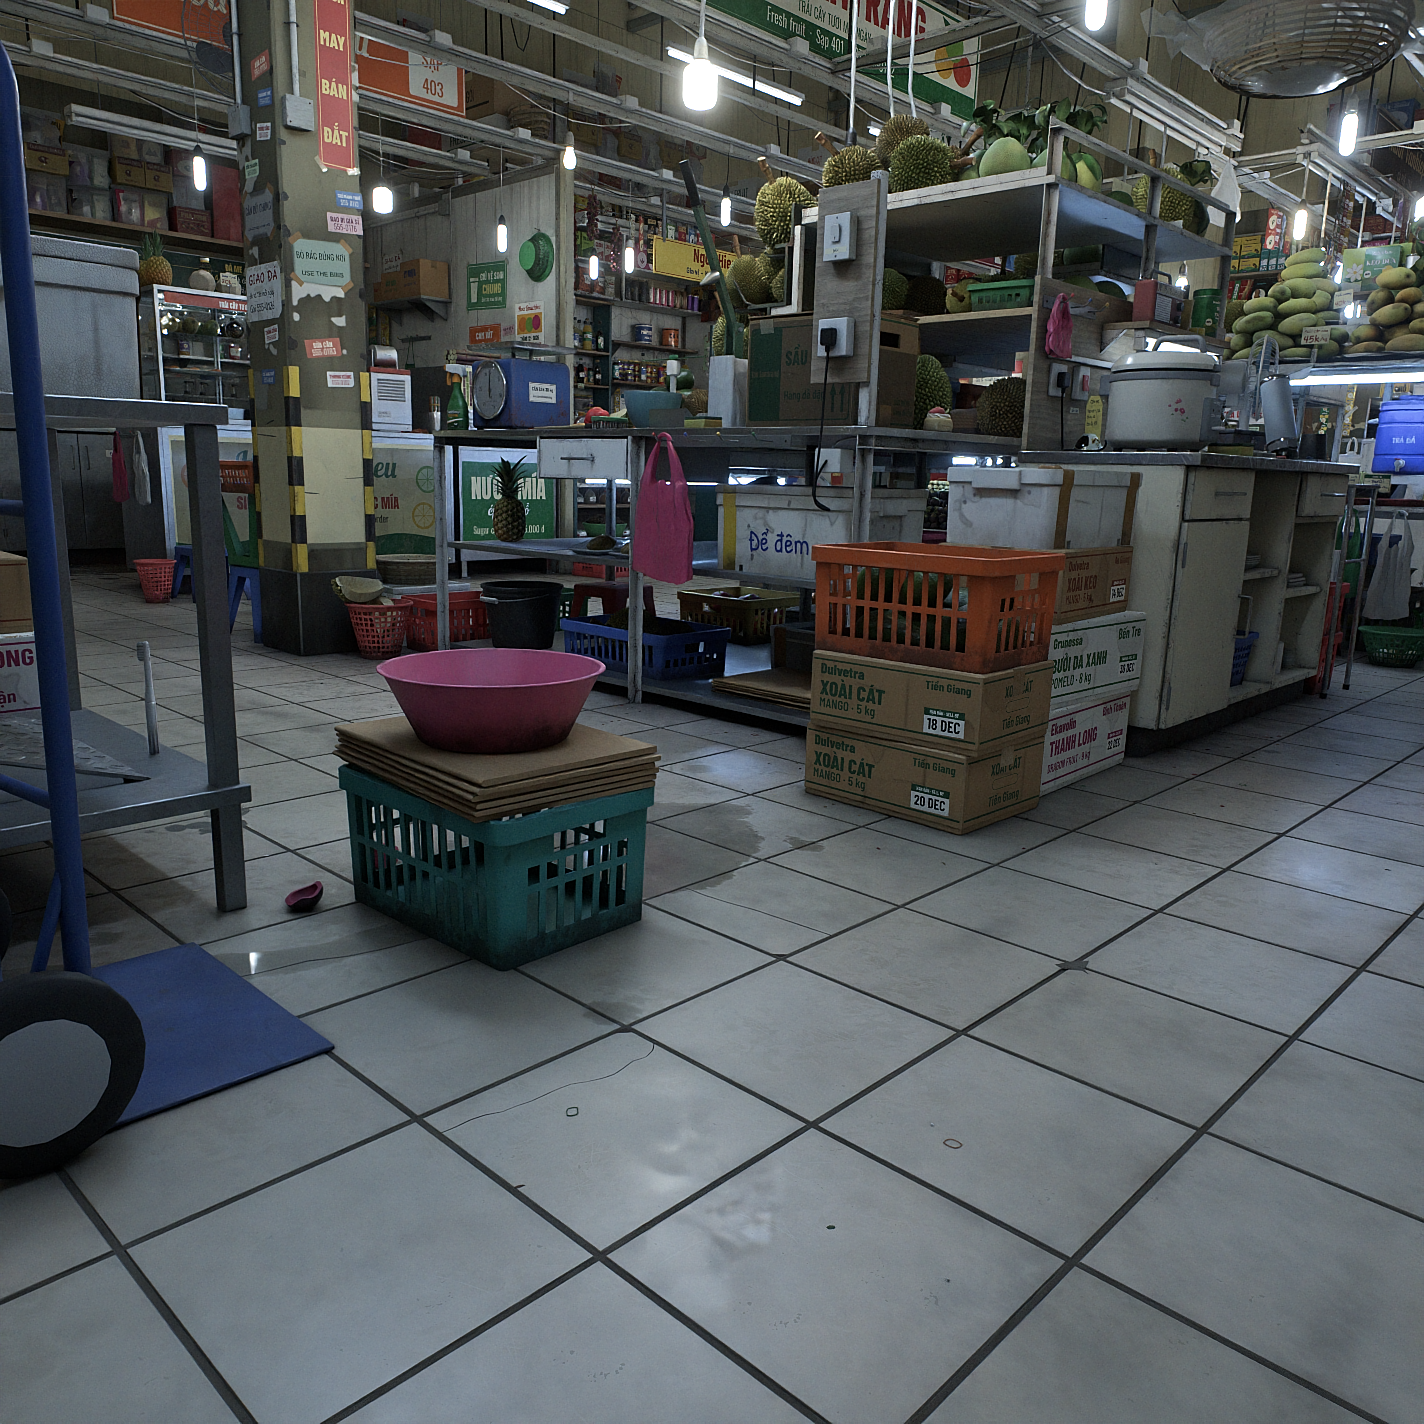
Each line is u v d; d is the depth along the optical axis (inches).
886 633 90.59
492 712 62.12
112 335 59.36
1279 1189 44.39
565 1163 44.84
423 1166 44.42
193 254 312.66
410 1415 32.78
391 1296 37.43
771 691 122.71
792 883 76.16
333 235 152.93
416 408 278.16
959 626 86.59
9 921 57.15
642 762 65.76
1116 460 110.82
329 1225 40.84
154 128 253.35
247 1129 46.56
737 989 60.34
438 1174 43.95
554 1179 43.82
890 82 163.83
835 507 112.13
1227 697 123.03
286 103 144.23
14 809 61.97
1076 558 96.45
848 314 103.99
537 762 62.45
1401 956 66.89
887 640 90.65
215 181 305.56
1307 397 226.99
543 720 63.89
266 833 83.52
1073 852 84.08
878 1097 50.22
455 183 305.04
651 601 168.34
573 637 147.98
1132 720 113.36
